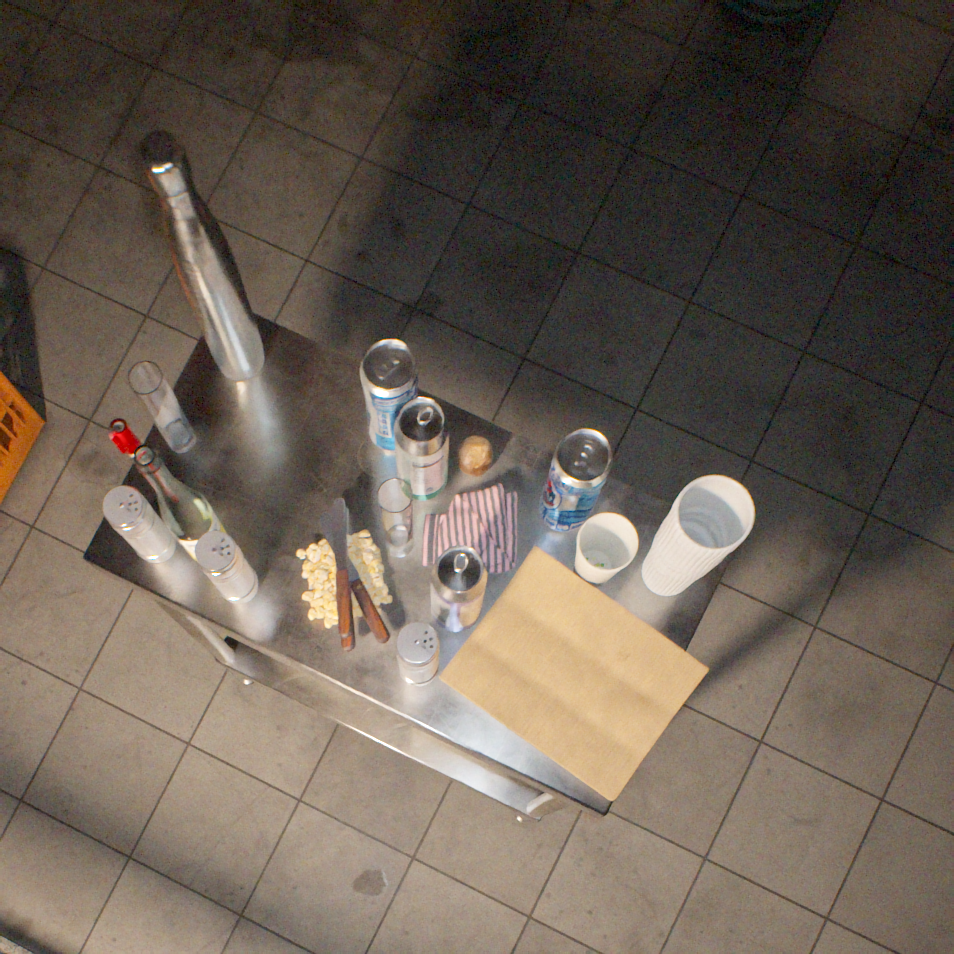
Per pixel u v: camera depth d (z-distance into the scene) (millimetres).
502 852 1423
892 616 1429
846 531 1445
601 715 807
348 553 816
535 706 807
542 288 1506
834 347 1474
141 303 1537
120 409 1521
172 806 1454
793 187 1502
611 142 1525
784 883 1398
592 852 1416
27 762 1472
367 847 1433
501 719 804
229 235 1541
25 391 1532
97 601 1491
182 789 1456
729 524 721
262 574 840
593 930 1405
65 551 1502
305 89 1560
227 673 1470
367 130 1547
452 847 1427
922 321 1471
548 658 814
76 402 1526
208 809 1451
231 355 811
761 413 1469
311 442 850
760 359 1478
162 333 1530
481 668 813
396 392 737
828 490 1452
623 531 768
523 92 1540
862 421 1460
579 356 1492
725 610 1442
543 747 800
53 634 1490
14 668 1487
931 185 1492
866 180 1498
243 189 1548
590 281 1503
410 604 831
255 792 1450
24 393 1531
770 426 1466
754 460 1462
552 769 811
